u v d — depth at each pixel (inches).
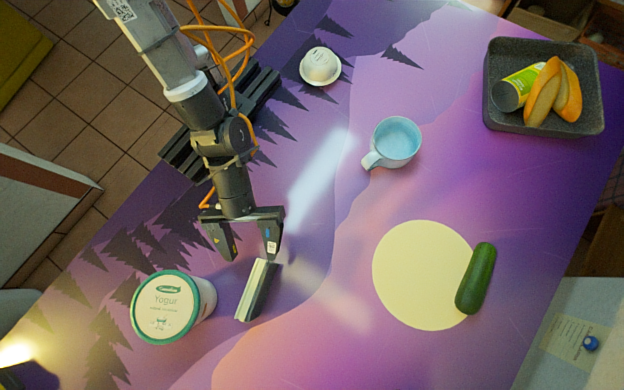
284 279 23.96
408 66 29.17
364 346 22.21
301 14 31.86
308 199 25.80
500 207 24.64
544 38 29.21
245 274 24.25
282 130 27.91
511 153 25.96
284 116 28.34
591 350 25.04
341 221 25.07
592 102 25.40
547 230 23.89
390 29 30.60
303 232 24.98
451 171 25.79
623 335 23.54
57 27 79.64
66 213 59.96
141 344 23.15
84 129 69.78
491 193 25.03
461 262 23.56
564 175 25.12
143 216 26.21
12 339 23.81
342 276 23.77
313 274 23.94
